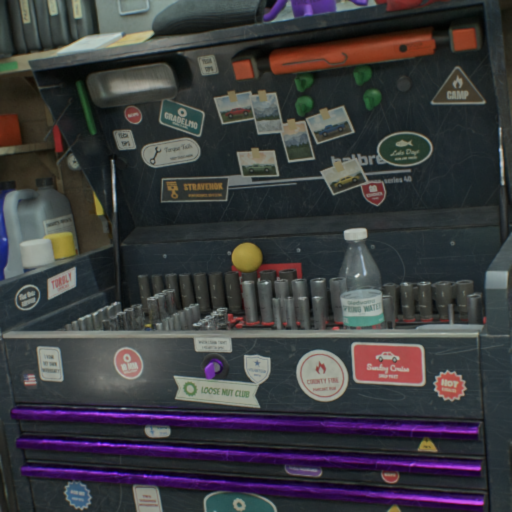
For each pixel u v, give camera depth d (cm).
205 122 173.3
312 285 155.2
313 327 156.9
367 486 128.9
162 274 184.5
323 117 163.9
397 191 167.5
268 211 179.8
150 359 139.4
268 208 179.4
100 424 146.3
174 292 168.8
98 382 144.4
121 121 179.8
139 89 172.9
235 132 172.3
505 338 116.2
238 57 158.3
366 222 168.7
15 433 153.7
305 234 170.3
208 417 135.3
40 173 242.2
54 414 146.7
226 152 175.5
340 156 167.5
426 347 121.0
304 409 130.6
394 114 159.2
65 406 148.6
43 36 198.6
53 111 166.7
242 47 162.0
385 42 147.2
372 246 164.9
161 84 170.6
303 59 153.5
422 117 157.8
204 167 179.2
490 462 120.9
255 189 177.9
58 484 152.9
